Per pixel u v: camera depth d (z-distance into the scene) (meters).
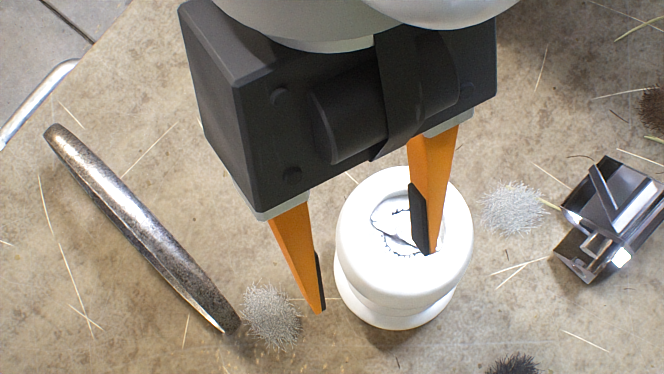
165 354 0.763
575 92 0.793
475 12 0.376
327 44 0.453
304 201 0.522
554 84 0.794
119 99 0.789
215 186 0.781
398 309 0.681
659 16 0.802
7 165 0.781
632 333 0.768
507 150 0.786
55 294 0.768
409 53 0.464
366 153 0.505
